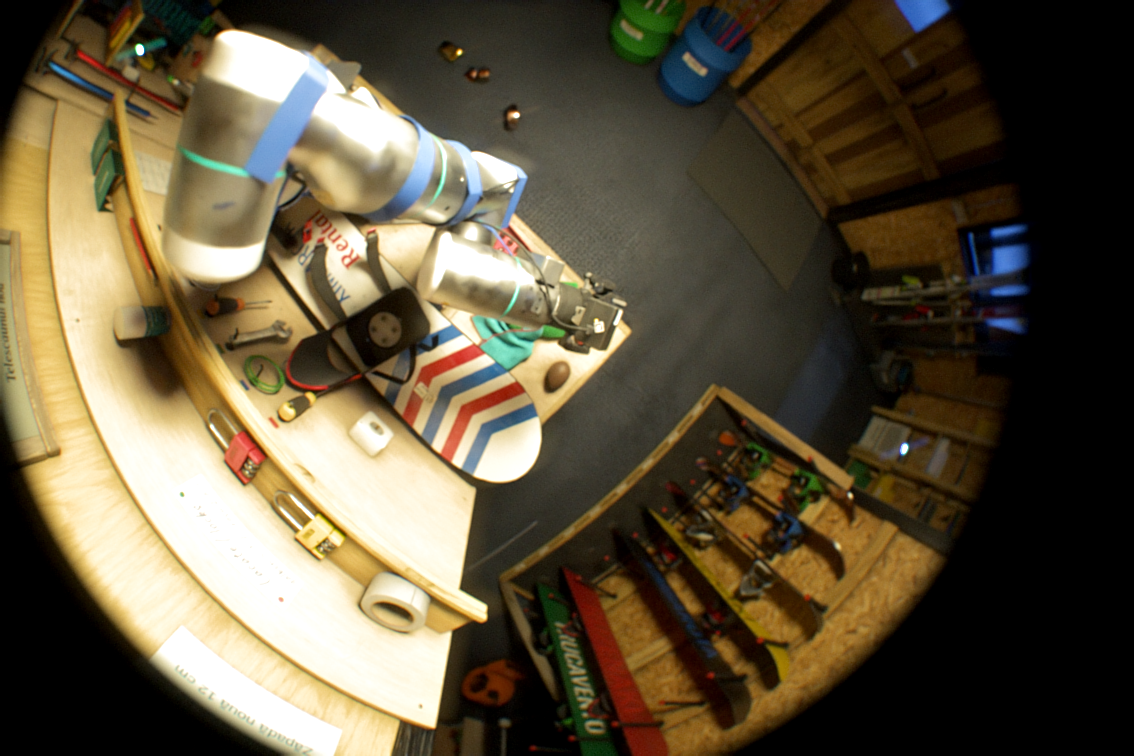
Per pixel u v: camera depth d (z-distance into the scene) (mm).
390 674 207
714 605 784
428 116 1835
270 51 146
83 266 239
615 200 1815
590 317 478
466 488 813
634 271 1789
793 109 1540
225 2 1836
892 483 1053
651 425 1756
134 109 514
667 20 1376
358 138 239
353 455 593
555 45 1853
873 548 445
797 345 1771
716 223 1806
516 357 875
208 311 514
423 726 143
